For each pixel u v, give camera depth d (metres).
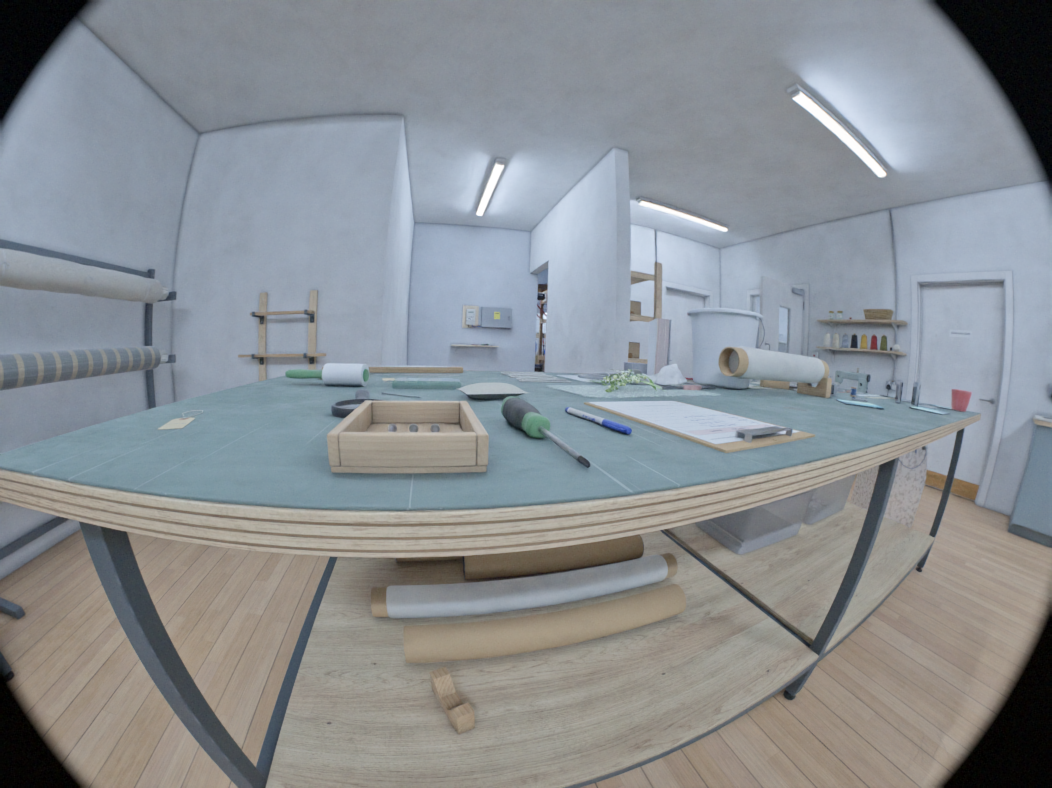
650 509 0.233
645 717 0.545
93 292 0.978
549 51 1.480
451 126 2.364
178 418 0.339
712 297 4.913
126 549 0.224
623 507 0.227
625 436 0.388
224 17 0.800
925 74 0.608
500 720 0.560
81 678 0.363
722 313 1.053
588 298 3.286
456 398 0.629
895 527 1.104
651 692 0.614
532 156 2.872
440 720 0.548
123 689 0.424
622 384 0.829
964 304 1.501
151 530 0.153
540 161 2.963
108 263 1.175
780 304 3.327
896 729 0.355
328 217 2.167
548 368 4.462
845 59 0.850
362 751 0.437
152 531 0.153
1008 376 1.103
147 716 0.396
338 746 0.434
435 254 4.937
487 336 5.305
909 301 2.052
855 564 0.563
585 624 0.787
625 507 0.227
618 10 1.085
